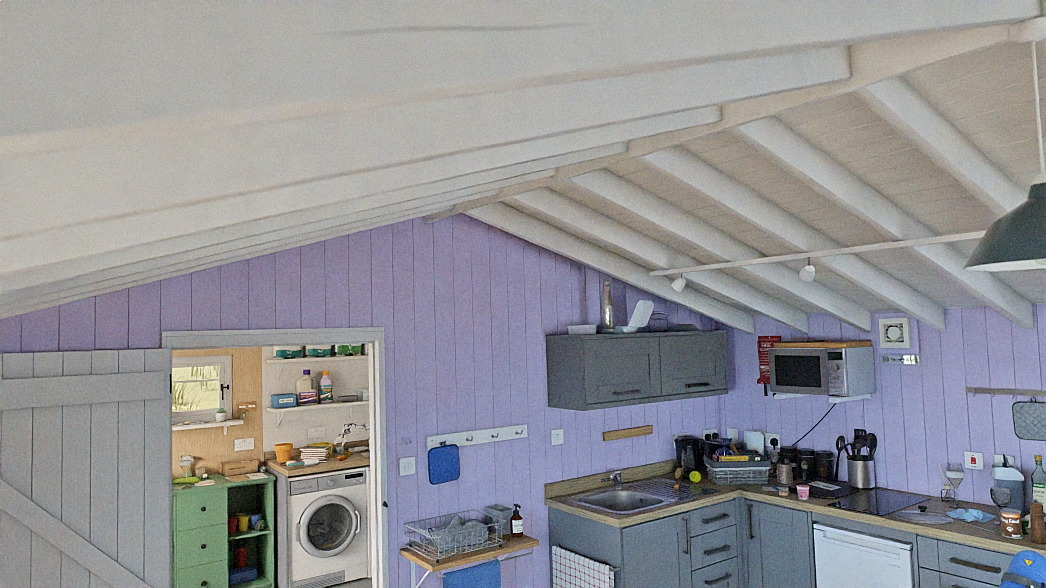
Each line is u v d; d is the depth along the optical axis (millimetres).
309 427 5694
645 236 3560
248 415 5423
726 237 3310
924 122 1961
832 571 3581
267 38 491
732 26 808
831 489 3876
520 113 1122
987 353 3540
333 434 5807
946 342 3699
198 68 463
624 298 4435
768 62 1535
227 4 476
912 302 3511
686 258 3732
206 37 467
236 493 5315
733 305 4535
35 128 408
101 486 2672
